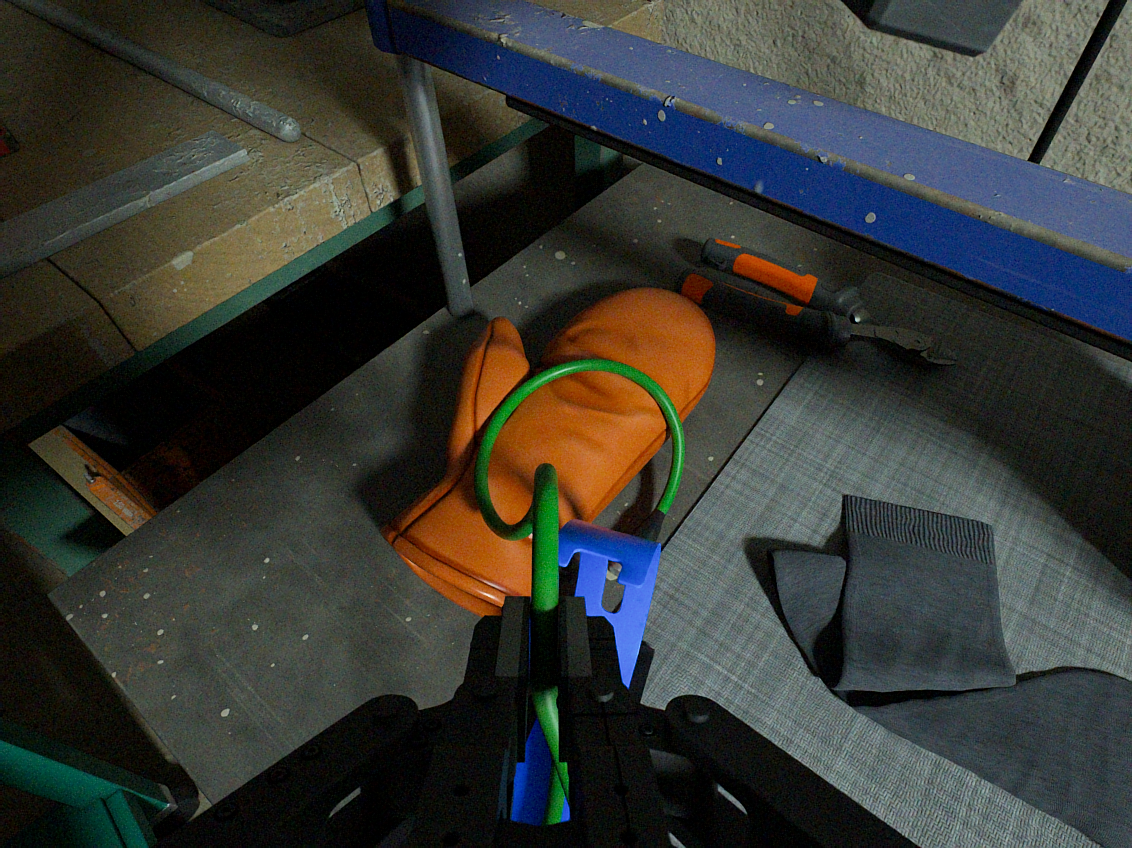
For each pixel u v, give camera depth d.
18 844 0.755
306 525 0.390
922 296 0.502
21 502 0.413
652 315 0.437
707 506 0.393
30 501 0.417
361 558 0.376
